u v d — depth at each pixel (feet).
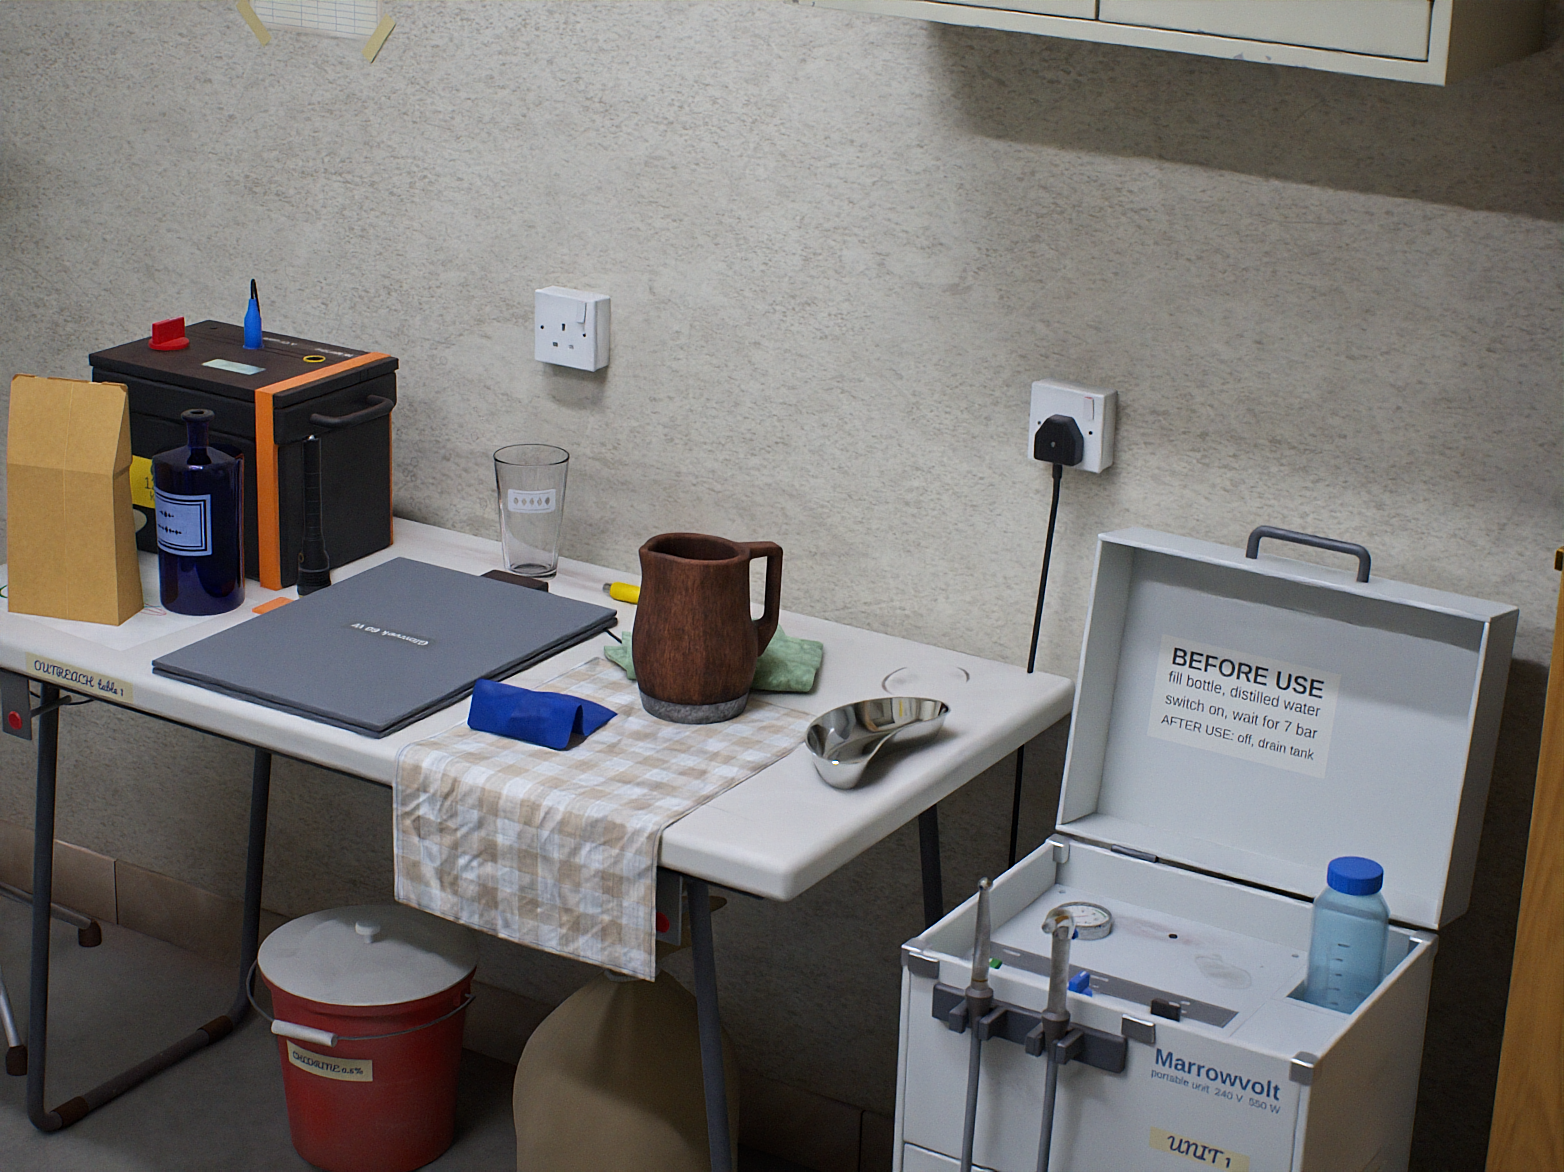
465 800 9.516
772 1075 11.840
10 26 12.608
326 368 11.223
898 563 10.894
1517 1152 9.245
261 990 13.100
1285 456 9.958
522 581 11.122
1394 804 9.772
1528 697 9.711
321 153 11.858
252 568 11.188
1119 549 10.060
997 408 10.504
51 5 12.447
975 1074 9.089
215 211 12.243
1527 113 9.210
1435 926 9.431
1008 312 10.381
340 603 10.845
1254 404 9.970
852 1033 11.570
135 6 12.192
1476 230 9.398
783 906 11.589
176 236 12.396
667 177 10.998
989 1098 9.230
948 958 9.184
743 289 10.947
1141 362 10.155
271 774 12.912
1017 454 10.509
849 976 11.505
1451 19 8.352
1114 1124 9.005
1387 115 9.457
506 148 11.359
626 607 11.075
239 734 10.042
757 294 10.920
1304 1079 8.600
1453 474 9.653
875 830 9.378
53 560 10.695
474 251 11.570
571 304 11.240
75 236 12.715
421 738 9.766
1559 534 9.510
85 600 10.703
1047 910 9.913
